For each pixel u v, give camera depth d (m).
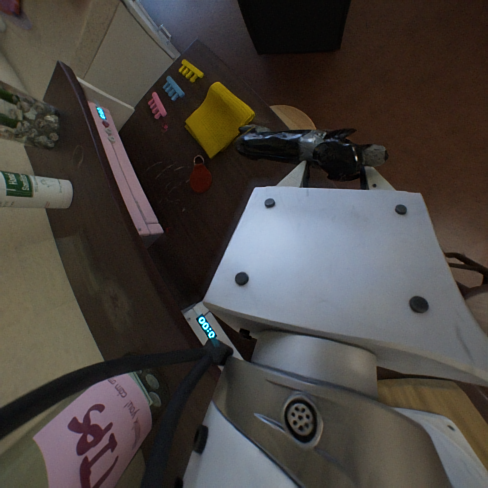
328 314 0.067
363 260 0.077
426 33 0.803
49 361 0.245
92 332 0.299
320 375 0.056
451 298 0.056
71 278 0.316
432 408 0.261
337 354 0.059
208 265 0.417
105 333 0.282
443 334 0.051
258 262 0.092
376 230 0.084
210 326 0.268
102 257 0.266
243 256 0.097
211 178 0.404
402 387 0.272
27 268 0.281
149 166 0.470
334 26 0.790
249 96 0.370
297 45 0.944
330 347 0.061
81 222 0.289
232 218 0.393
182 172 0.432
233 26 1.170
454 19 0.776
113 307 0.264
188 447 0.226
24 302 0.258
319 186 0.333
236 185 0.387
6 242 0.280
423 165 0.829
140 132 0.482
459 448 0.251
